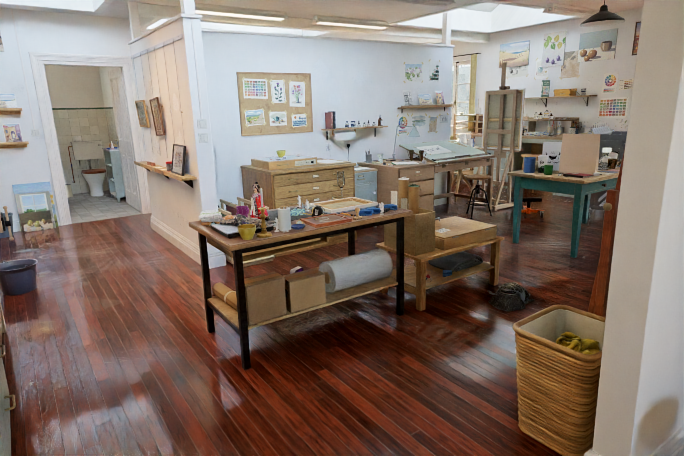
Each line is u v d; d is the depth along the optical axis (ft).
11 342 10.478
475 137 28.140
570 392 6.311
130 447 7.100
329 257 15.619
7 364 9.573
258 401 8.078
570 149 15.527
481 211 21.595
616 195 6.813
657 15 4.729
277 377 8.770
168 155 16.532
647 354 5.403
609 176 14.827
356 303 11.930
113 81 23.746
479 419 7.481
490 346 9.679
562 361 6.325
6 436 6.230
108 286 13.602
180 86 14.270
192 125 13.949
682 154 4.971
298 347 9.839
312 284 9.694
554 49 25.845
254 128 17.157
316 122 18.601
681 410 6.322
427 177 18.842
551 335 7.468
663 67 4.751
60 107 28.031
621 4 21.387
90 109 28.868
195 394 8.334
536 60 26.842
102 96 29.123
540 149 27.284
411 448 6.892
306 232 9.108
